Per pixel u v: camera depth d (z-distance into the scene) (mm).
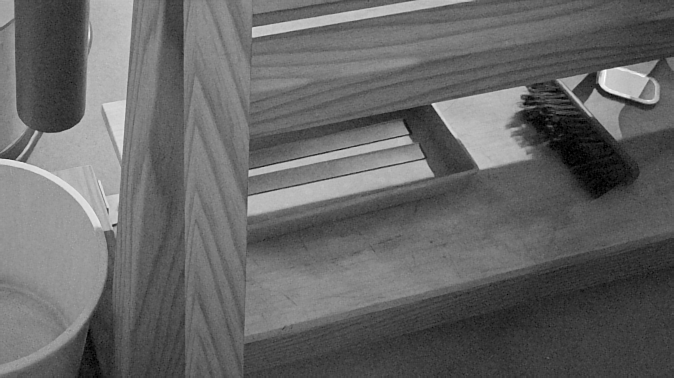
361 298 1275
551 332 1494
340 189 1386
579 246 1354
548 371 1450
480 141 1469
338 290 1281
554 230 1369
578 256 1351
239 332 968
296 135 1447
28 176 1350
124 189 1077
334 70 981
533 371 1448
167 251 1074
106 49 1830
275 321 1244
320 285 1284
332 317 1262
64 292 1421
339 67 985
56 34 995
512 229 1365
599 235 1368
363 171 1411
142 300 1118
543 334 1491
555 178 1432
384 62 994
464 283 1306
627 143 1487
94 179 1571
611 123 1512
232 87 856
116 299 1197
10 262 1450
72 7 982
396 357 1448
